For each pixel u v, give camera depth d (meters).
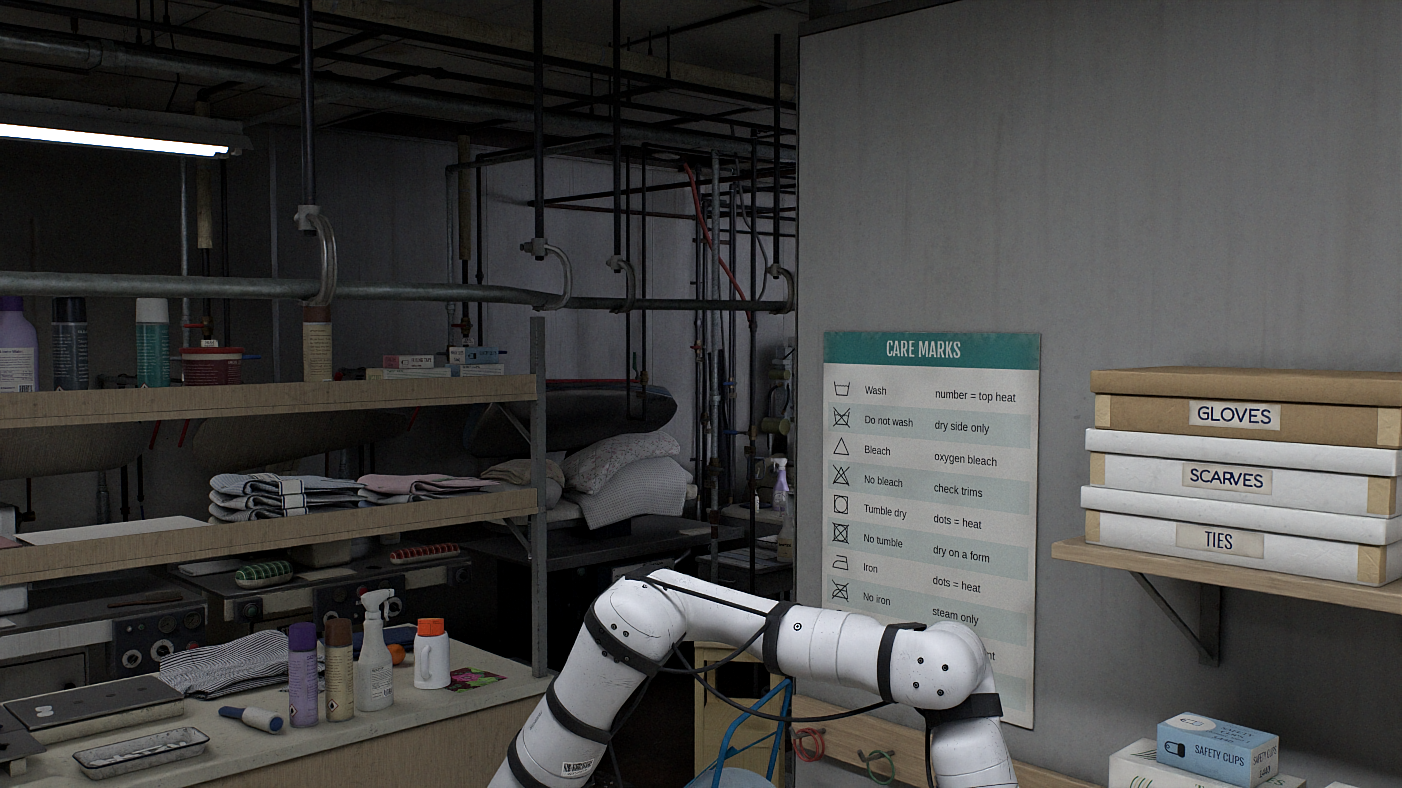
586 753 1.255
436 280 6.376
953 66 1.680
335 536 2.730
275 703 2.940
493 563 6.708
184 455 5.500
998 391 1.642
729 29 3.838
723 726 3.999
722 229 7.662
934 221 1.713
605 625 1.178
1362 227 1.306
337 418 5.238
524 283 6.771
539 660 3.147
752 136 4.505
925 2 1.707
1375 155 1.293
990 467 1.657
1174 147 1.454
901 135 1.750
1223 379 1.195
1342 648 1.338
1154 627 1.497
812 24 1.862
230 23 3.781
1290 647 1.378
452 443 6.489
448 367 3.020
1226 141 1.408
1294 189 1.355
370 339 6.124
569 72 4.519
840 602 1.864
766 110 5.325
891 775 1.746
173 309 5.438
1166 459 1.246
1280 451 1.158
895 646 1.078
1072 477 1.571
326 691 2.807
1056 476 1.588
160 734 2.622
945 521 1.715
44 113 3.422
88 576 4.757
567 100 4.970
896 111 1.754
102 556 2.384
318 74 3.425
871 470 1.809
